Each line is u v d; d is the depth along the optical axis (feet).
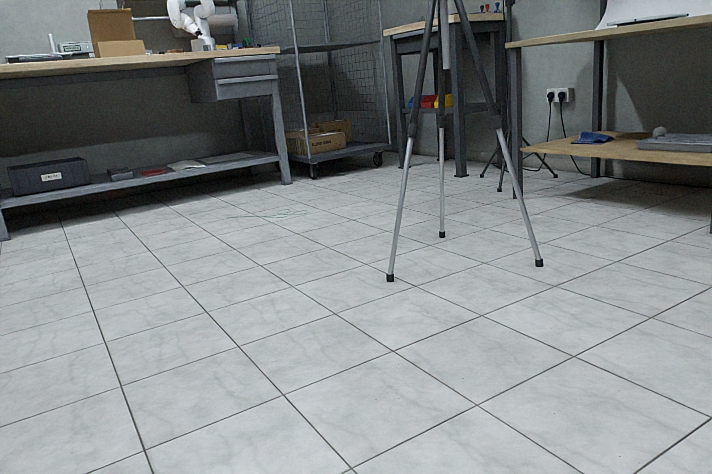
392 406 3.716
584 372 3.886
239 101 13.528
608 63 9.454
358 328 4.927
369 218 8.667
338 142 13.079
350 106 15.456
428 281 5.845
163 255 7.786
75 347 5.113
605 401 3.540
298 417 3.699
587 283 5.385
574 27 9.854
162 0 12.408
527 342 4.377
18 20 11.094
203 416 3.820
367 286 5.877
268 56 11.368
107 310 5.942
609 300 4.969
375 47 15.258
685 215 7.206
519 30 10.909
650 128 9.082
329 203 10.001
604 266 5.775
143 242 8.598
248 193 11.724
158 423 3.791
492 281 5.671
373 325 4.947
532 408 3.544
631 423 3.307
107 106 12.243
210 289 6.260
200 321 5.412
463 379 3.951
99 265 7.616
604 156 7.447
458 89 10.657
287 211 9.706
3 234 9.615
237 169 14.079
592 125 9.679
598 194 8.718
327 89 14.982
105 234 9.369
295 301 5.669
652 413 3.378
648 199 8.142
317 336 4.843
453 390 3.837
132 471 3.329
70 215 11.295
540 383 3.807
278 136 11.943
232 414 3.809
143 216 10.493
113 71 11.907
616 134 9.030
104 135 12.325
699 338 4.179
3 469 3.469
